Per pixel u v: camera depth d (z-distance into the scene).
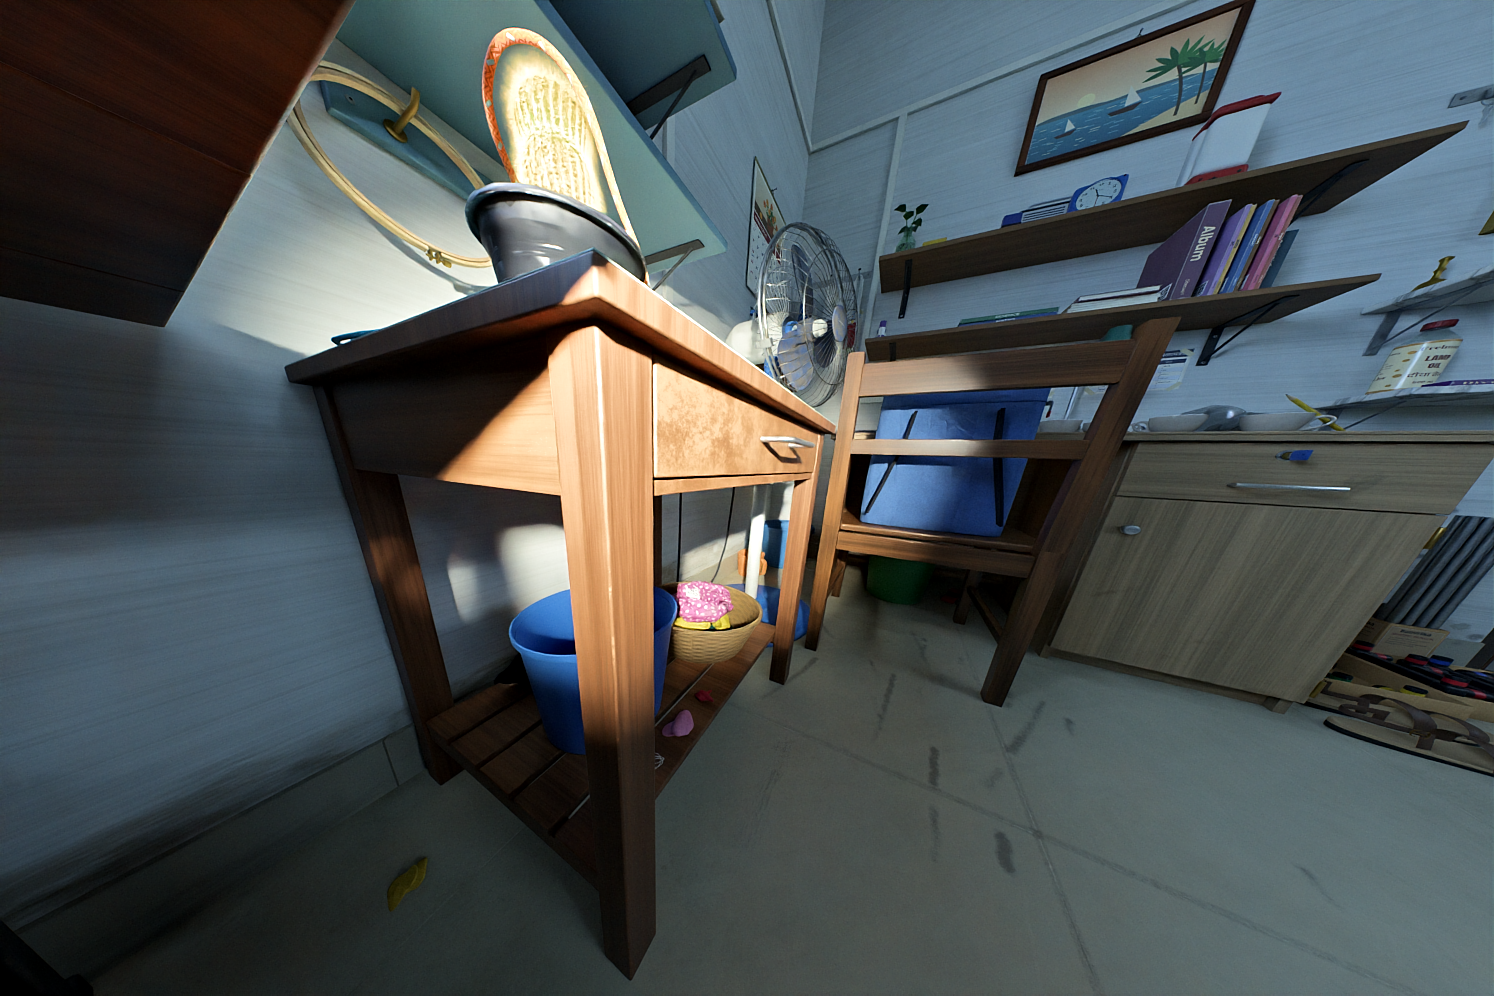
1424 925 0.340
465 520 0.453
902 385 0.555
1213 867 0.383
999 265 1.020
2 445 0.211
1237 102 0.732
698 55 0.465
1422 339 0.756
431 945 0.298
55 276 0.167
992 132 0.990
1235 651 0.642
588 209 0.171
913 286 1.157
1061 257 0.971
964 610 0.955
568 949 0.299
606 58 0.473
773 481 0.372
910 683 0.691
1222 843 0.409
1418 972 0.307
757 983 0.284
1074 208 0.833
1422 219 0.724
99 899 0.266
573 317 0.129
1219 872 0.379
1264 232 0.709
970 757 0.518
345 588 0.362
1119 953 0.311
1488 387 0.637
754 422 0.284
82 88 0.076
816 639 0.786
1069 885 0.361
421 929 0.308
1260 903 0.352
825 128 1.175
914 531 0.670
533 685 0.340
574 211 0.172
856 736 0.549
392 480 0.337
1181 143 0.843
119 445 0.243
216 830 0.312
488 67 0.181
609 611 0.169
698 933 0.312
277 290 0.288
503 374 0.170
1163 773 0.504
